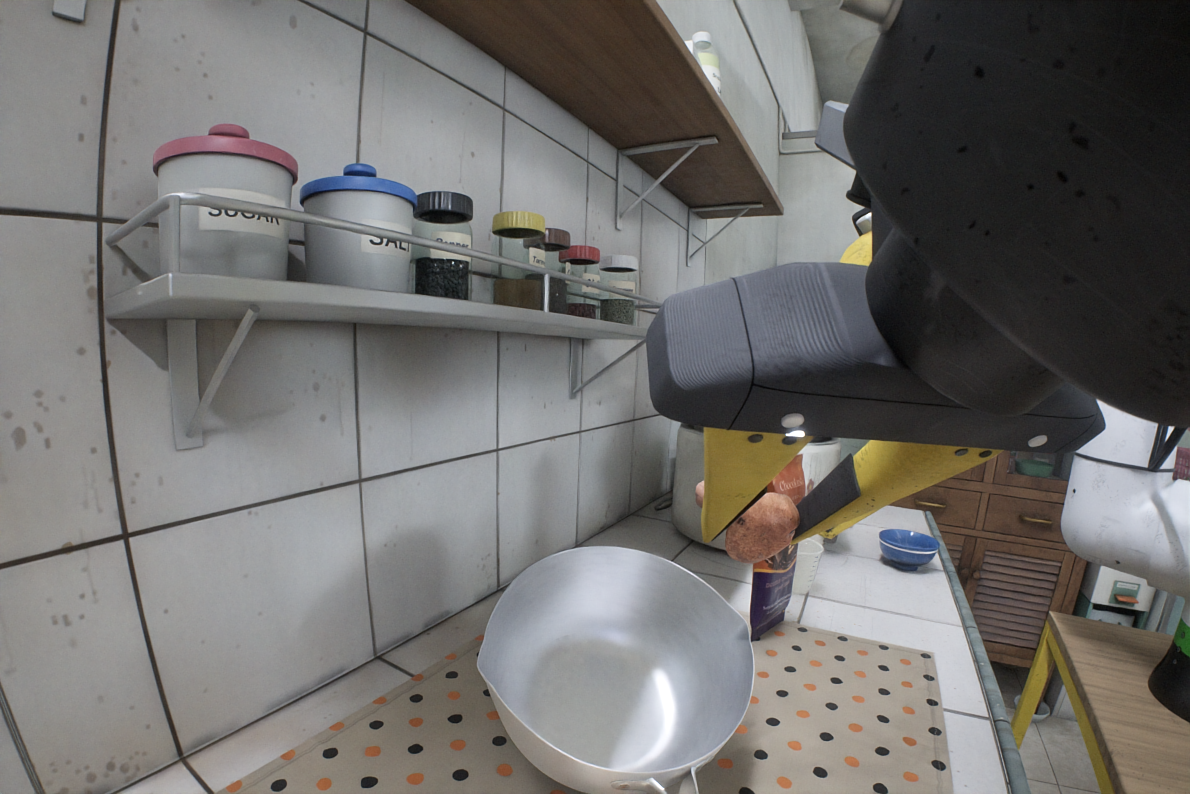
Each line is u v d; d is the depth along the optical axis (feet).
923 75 0.200
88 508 0.884
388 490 1.599
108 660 0.931
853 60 9.472
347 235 1.029
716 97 1.937
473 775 1.136
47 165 0.712
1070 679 1.687
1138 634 1.829
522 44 1.571
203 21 0.875
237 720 1.213
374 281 1.077
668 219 3.239
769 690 1.471
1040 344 0.207
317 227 1.032
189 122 0.919
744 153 2.447
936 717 1.279
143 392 0.957
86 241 0.806
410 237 1.022
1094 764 1.270
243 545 1.204
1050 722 4.520
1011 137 0.169
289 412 1.273
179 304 0.731
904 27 0.208
